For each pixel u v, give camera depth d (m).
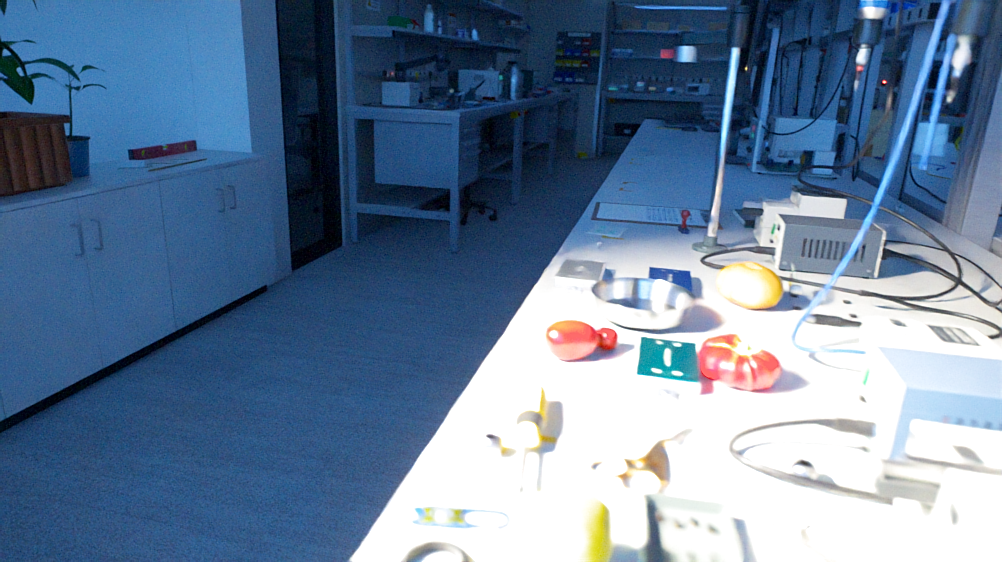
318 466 2.034
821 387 0.795
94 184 2.393
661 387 0.767
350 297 3.500
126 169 2.725
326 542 1.715
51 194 2.200
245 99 3.278
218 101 3.315
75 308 2.305
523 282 3.852
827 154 2.444
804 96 3.871
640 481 0.599
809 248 1.257
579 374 0.805
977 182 1.587
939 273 1.260
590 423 0.694
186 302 2.850
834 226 1.231
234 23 3.182
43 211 2.147
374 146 4.343
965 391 0.590
